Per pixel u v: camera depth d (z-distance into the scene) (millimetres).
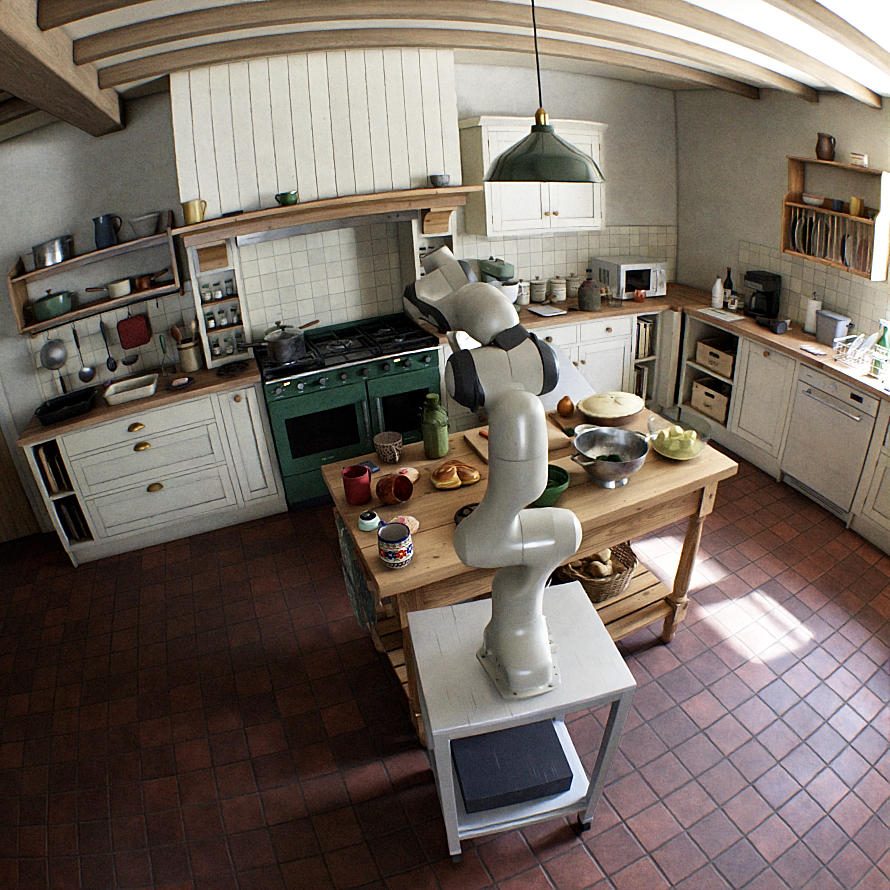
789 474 3146
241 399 2945
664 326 3819
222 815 1639
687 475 1782
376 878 1451
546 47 2338
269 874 1443
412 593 1528
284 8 1463
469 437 2063
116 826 1522
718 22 1540
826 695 1843
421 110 2716
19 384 2822
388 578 1448
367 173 2784
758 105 2958
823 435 2821
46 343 2731
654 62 2563
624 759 1796
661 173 3932
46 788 1601
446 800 1272
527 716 1137
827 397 2732
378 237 3390
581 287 3515
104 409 2672
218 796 1711
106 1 893
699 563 2711
